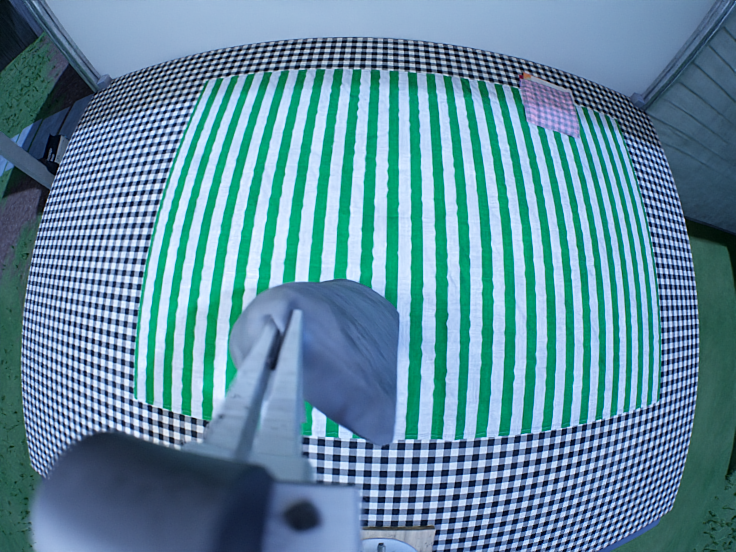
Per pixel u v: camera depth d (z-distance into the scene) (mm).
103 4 420
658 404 481
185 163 619
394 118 636
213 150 624
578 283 551
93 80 659
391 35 697
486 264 561
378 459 485
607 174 613
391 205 588
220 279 557
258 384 106
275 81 669
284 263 563
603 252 566
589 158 622
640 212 591
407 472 478
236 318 541
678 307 534
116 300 548
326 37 755
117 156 636
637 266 559
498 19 587
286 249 569
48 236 589
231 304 547
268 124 636
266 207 589
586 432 481
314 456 486
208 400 506
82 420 480
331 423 499
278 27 666
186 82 686
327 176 603
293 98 653
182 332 534
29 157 1072
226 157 618
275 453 79
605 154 627
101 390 501
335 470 480
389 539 425
